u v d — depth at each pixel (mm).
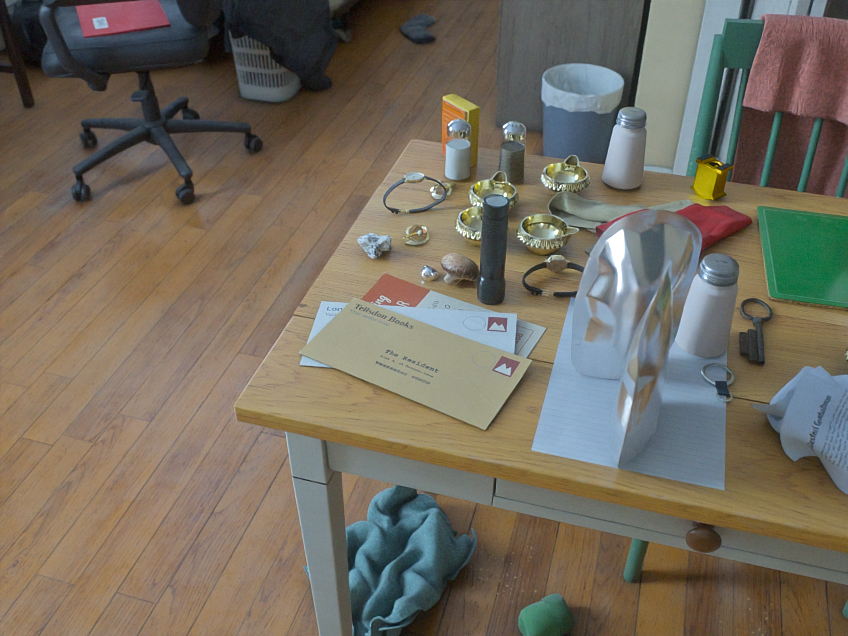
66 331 2109
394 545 1552
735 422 831
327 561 1039
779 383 875
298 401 854
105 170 2768
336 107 3149
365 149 2882
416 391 859
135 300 2211
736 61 1377
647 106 2460
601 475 777
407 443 810
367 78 3364
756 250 1071
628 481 772
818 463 788
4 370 1994
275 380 878
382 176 2734
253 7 2773
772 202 1165
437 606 1502
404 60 3514
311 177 2728
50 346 2064
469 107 1187
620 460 776
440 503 1685
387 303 979
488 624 1474
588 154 2693
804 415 773
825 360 904
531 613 1432
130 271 2315
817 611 1491
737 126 1435
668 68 2377
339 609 1103
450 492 899
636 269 801
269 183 2698
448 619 1482
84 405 1902
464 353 901
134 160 2822
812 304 976
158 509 1671
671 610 1495
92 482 1725
